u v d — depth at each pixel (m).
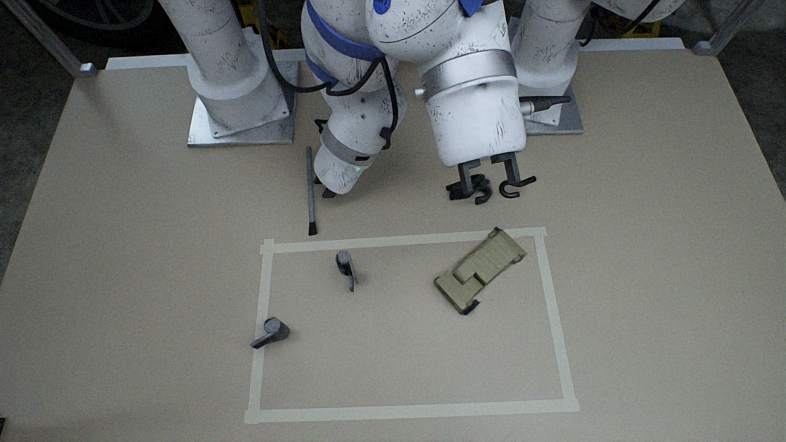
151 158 0.677
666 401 0.514
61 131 0.704
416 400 0.521
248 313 0.570
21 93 1.731
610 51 0.755
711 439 0.495
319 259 0.600
